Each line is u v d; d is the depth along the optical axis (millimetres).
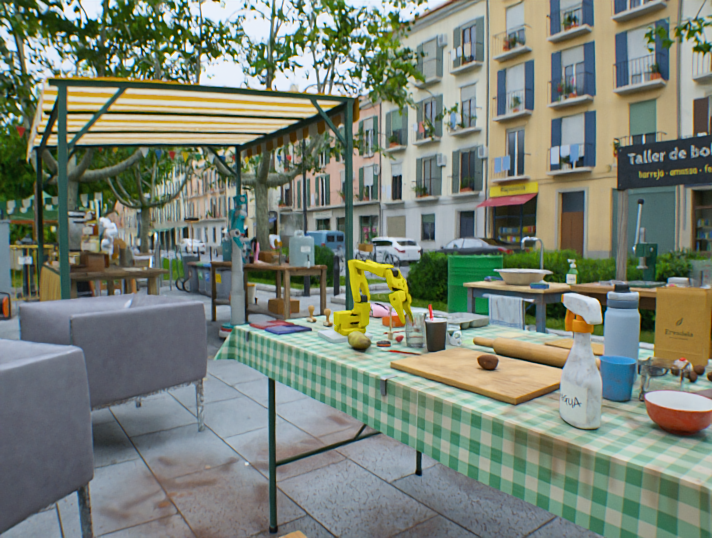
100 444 2450
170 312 2458
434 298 7395
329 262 10340
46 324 2521
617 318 1045
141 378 2342
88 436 1456
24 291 9236
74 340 2089
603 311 5315
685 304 1194
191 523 1758
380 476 2131
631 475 675
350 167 4702
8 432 1201
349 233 4728
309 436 2571
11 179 30973
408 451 2384
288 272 4729
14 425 1217
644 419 844
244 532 1709
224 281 8592
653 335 4678
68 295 3309
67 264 3298
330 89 16855
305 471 2179
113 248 8461
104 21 9912
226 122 5253
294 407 3020
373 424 1150
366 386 1174
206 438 2553
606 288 2499
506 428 850
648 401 792
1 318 6556
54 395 1339
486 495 1961
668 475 635
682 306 1199
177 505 1883
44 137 4443
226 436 2579
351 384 1227
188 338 2542
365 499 1939
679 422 748
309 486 2044
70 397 1393
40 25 9421
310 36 10242
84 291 7340
